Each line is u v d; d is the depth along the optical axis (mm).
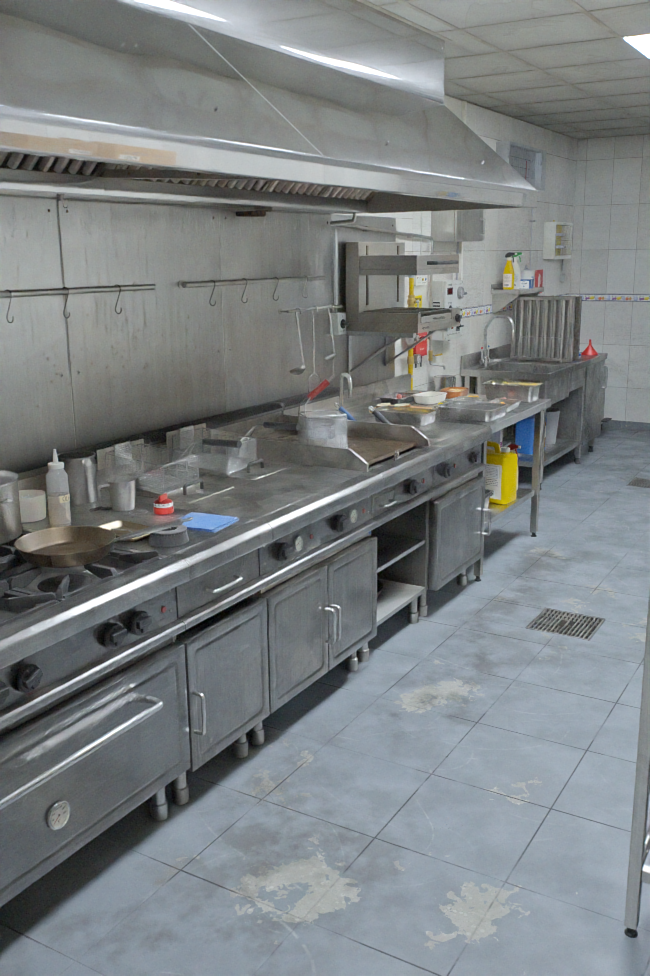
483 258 7161
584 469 7523
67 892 2584
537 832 2825
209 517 3105
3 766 2226
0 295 3237
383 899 2540
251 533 2986
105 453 3526
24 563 2772
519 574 5090
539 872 2643
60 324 3575
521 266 7907
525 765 3195
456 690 3748
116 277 3804
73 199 3563
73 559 2551
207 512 3202
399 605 4196
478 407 5090
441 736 3394
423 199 4888
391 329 5282
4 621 2243
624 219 8771
